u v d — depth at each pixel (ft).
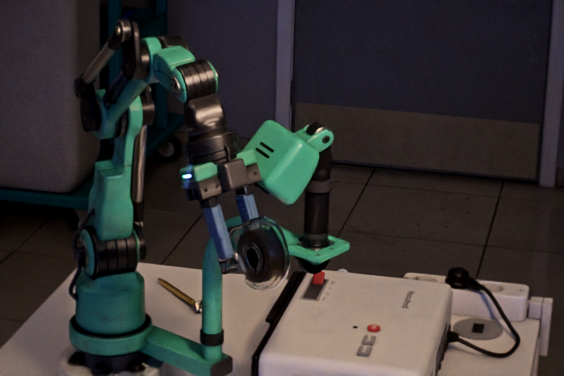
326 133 5.354
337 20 16.691
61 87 14.076
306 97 17.075
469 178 16.917
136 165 6.326
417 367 6.111
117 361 6.356
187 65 5.092
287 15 16.757
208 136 5.091
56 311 7.314
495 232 15.315
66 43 13.926
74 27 13.918
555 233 15.323
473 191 16.501
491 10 16.246
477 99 16.613
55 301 7.428
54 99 14.135
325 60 16.878
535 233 15.311
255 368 6.240
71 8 13.833
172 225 15.293
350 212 15.798
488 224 15.533
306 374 6.170
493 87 16.525
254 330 7.168
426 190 16.498
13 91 14.208
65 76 14.036
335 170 17.072
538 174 16.773
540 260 14.614
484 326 7.248
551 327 13.116
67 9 13.817
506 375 6.760
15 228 15.100
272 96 17.160
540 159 16.667
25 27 13.953
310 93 17.048
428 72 16.644
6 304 13.310
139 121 5.952
